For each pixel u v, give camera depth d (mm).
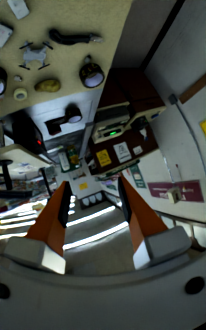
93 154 1589
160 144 1907
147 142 1775
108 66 463
